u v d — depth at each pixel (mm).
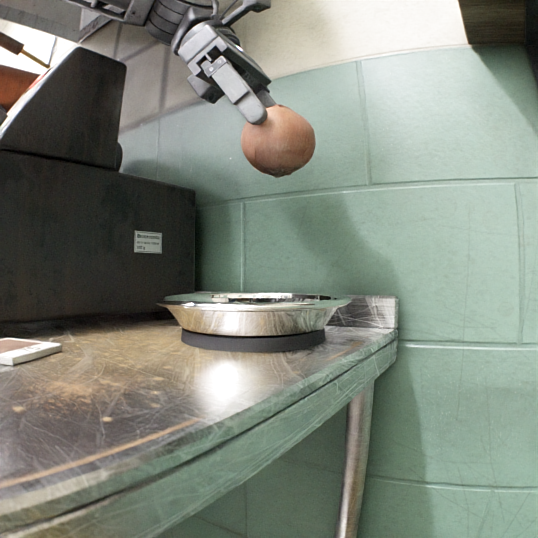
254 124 347
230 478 171
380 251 487
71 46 959
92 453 125
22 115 341
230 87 344
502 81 379
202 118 648
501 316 400
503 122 386
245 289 600
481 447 404
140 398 197
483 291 413
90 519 104
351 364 310
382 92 475
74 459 118
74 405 176
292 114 353
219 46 339
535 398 368
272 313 319
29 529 84
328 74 517
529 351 377
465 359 424
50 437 133
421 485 445
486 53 385
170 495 137
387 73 468
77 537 98
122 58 792
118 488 116
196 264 653
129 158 756
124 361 285
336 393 283
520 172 380
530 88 357
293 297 482
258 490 591
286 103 557
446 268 440
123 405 184
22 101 360
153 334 426
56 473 105
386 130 476
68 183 405
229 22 379
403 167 466
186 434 152
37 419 150
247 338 334
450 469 425
